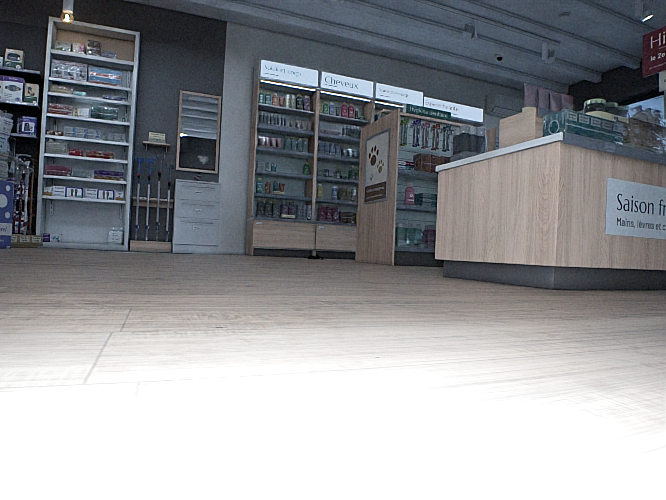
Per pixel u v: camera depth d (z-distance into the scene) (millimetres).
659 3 4393
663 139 1710
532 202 1499
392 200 3577
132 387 285
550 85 6609
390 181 3620
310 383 314
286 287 1099
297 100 5497
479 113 6515
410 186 3722
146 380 302
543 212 1453
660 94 5548
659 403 292
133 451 197
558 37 5103
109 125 4850
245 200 5459
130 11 4910
